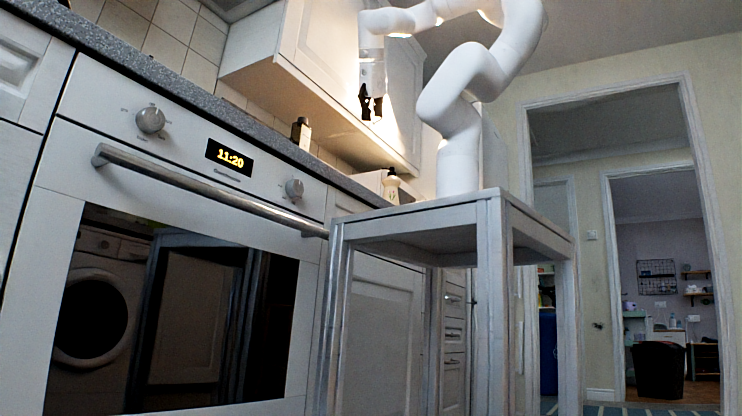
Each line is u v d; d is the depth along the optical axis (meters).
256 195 0.797
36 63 0.478
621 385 3.088
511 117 2.702
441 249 1.006
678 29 2.133
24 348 0.435
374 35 1.096
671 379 3.086
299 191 0.876
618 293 3.339
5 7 0.440
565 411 0.756
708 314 4.823
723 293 1.797
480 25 2.320
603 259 3.457
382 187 1.682
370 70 1.120
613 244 3.446
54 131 0.492
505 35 0.845
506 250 0.587
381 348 1.158
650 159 3.463
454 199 0.644
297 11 1.395
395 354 1.225
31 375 0.437
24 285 0.445
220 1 1.397
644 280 5.370
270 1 1.399
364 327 1.092
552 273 6.750
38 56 0.480
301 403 0.846
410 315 1.346
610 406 2.848
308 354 0.882
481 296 0.569
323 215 0.977
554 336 3.559
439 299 1.033
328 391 0.720
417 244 0.967
